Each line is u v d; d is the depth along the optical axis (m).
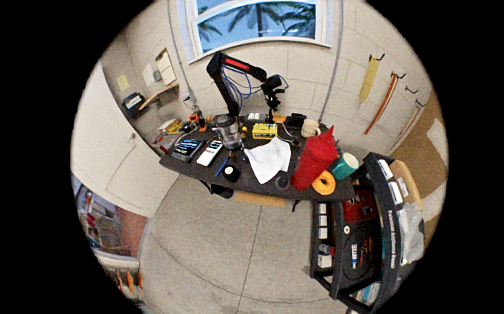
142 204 0.630
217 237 0.735
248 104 0.647
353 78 0.289
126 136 0.395
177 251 0.564
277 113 0.540
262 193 0.327
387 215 0.116
